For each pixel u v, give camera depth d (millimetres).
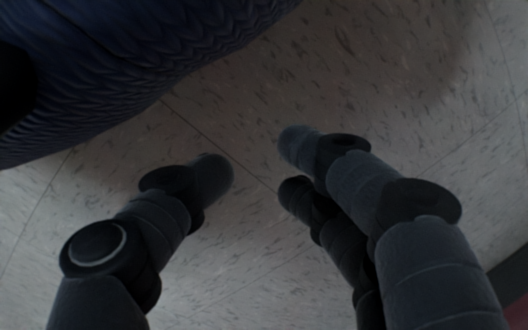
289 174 301
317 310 489
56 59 57
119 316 59
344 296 472
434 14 219
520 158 340
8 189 263
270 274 401
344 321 538
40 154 96
